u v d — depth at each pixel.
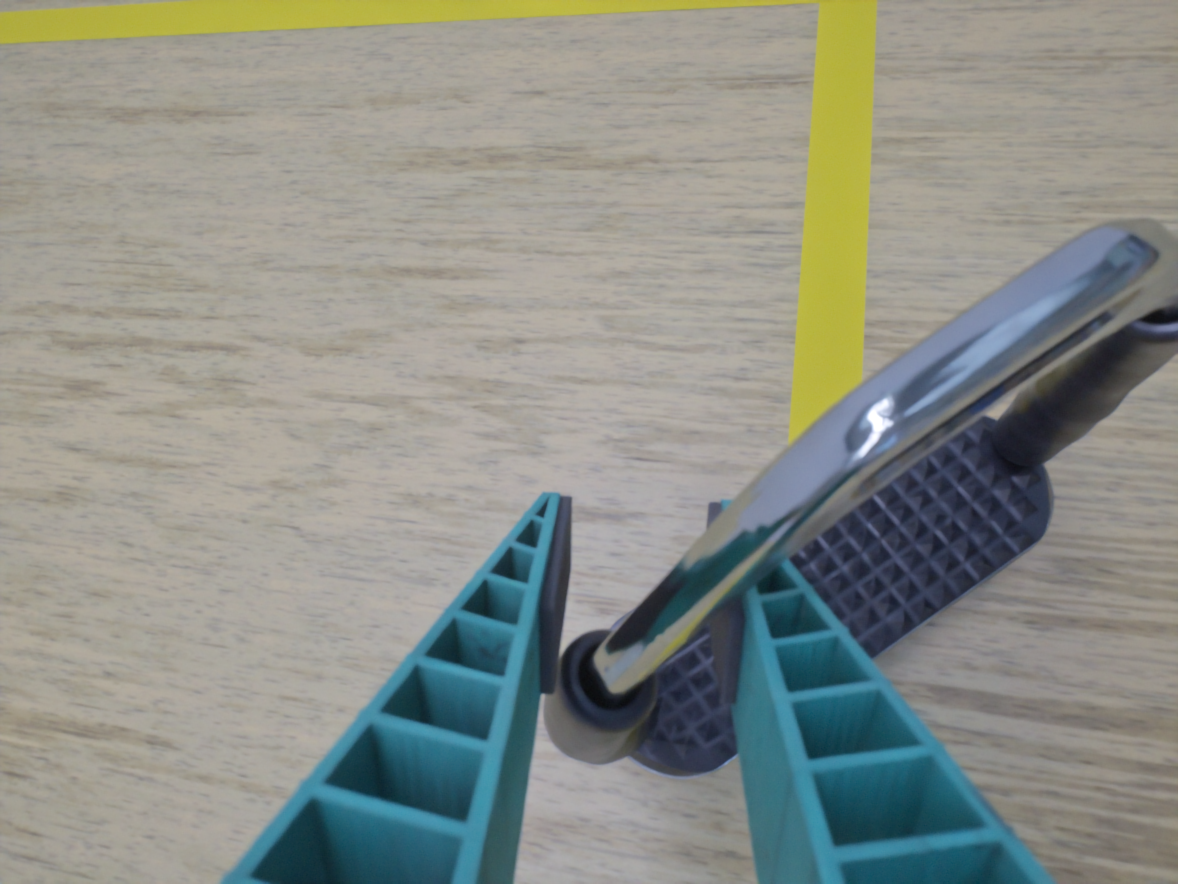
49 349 0.296
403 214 0.288
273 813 0.221
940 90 0.266
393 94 0.310
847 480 0.075
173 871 0.221
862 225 0.253
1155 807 0.186
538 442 0.247
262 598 0.245
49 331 0.299
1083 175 0.246
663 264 0.261
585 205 0.275
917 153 0.259
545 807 0.209
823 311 0.245
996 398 0.084
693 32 0.294
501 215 0.280
